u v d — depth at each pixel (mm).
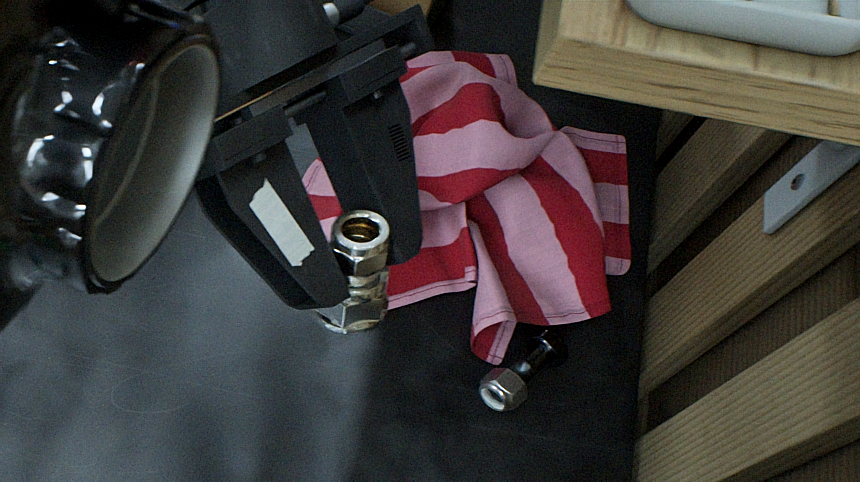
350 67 376
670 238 574
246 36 344
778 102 266
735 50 261
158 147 180
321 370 548
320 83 376
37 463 529
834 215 399
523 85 622
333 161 394
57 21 139
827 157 406
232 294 567
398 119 387
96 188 141
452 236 574
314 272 373
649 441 521
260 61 347
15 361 552
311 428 534
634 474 530
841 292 412
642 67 267
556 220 555
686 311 515
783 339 447
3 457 530
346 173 391
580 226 553
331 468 525
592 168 595
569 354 549
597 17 266
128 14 142
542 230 557
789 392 401
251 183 359
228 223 380
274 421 536
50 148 139
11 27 134
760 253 452
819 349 387
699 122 601
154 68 139
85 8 141
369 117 380
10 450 532
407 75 576
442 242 577
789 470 418
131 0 145
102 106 136
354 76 368
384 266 381
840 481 382
